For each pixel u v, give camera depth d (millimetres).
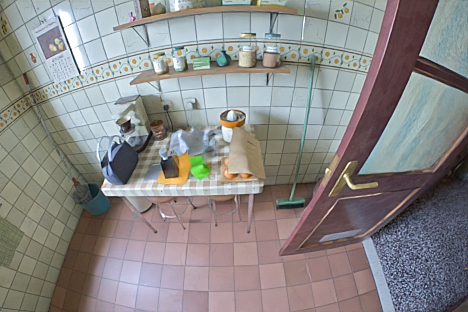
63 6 499
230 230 1485
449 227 1232
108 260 1232
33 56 635
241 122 996
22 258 726
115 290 1063
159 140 1144
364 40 775
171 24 732
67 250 1230
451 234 1169
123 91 988
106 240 1362
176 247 1370
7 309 478
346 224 936
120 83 943
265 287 1147
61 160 1167
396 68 272
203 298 1093
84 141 1252
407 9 176
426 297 842
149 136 1146
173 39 796
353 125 410
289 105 1150
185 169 952
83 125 1134
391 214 894
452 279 858
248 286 1157
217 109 1160
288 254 1279
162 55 740
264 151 1466
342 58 883
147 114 1144
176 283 1161
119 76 907
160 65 763
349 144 445
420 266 1046
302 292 1098
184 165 973
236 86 1044
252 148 1013
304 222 814
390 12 199
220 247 1379
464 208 1351
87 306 920
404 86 301
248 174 883
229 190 890
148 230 1467
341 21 714
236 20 747
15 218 739
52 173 1175
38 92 830
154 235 1436
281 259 1293
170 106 1106
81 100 973
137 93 1014
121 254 1286
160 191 879
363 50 825
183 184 886
